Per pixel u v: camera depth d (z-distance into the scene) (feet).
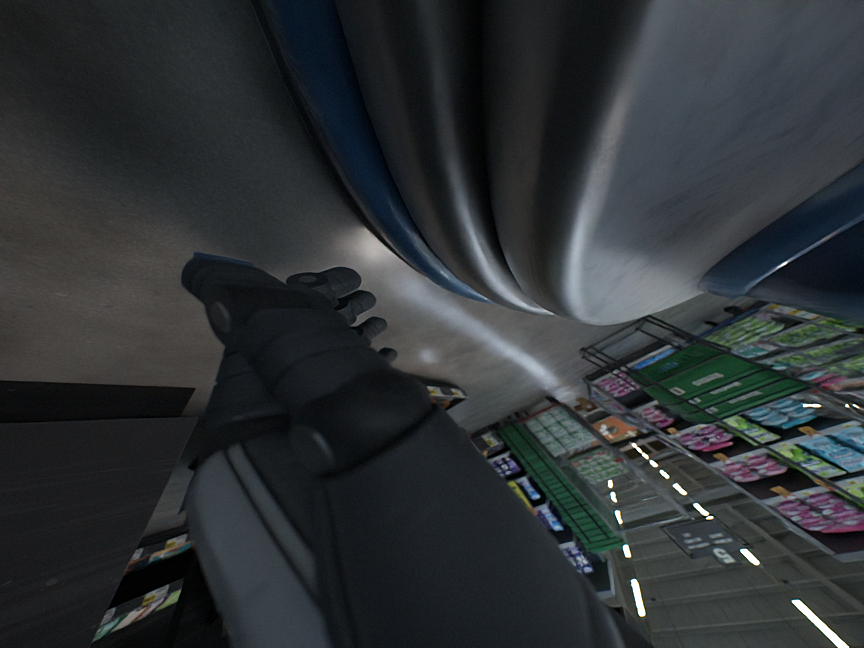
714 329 6.957
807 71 0.210
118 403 0.998
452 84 0.250
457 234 0.431
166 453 0.927
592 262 0.350
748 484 5.863
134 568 3.373
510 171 0.270
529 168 0.245
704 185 0.295
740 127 0.236
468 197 0.365
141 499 0.791
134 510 0.763
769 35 0.171
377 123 0.346
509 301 0.707
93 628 0.575
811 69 0.210
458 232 0.427
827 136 0.308
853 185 0.425
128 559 0.683
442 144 0.298
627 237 0.329
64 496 0.701
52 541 0.633
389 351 0.560
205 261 0.191
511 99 0.214
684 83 0.177
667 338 7.380
